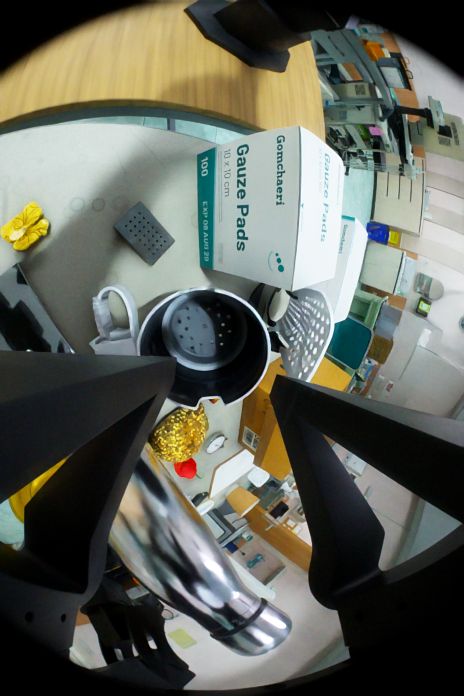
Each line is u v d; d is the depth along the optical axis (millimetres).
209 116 140
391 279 2779
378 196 2327
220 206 154
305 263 139
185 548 72
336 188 127
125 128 88
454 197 1394
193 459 355
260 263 152
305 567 1341
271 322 312
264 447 378
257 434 414
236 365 204
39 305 114
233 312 217
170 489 107
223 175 135
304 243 127
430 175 1537
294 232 119
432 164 1373
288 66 99
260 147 100
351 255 284
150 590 52
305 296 177
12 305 97
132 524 76
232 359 216
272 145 93
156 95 84
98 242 133
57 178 81
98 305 141
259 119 160
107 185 112
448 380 2525
